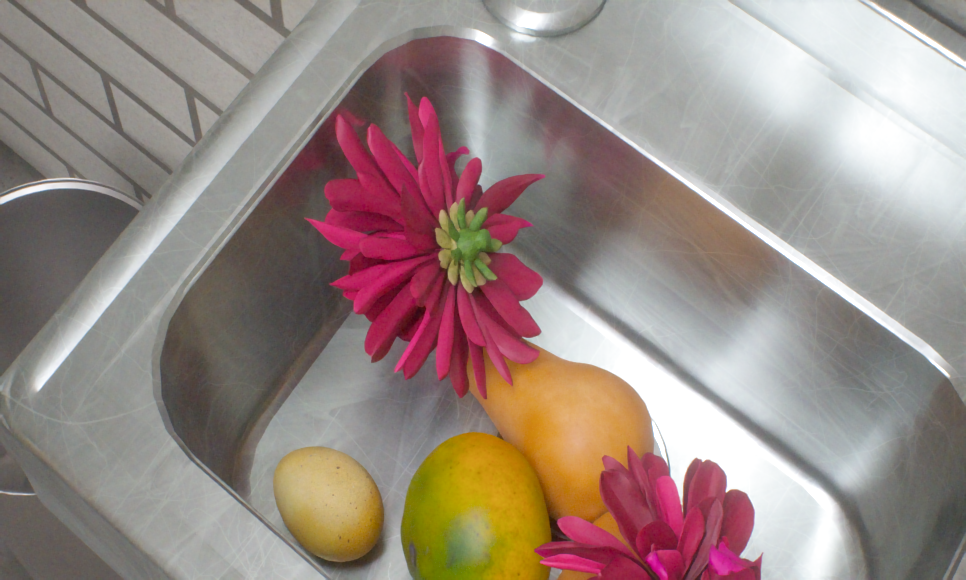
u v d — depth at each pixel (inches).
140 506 22.11
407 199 24.70
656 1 26.49
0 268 51.42
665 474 23.88
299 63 25.70
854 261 24.25
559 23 25.96
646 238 26.63
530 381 26.32
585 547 22.73
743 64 25.93
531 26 25.94
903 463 25.36
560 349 28.86
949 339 23.67
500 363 26.01
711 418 28.29
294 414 28.16
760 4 25.96
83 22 49.70
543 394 25.88
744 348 26.72
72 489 22.36
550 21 25.95
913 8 24.16
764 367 26.68
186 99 48.18
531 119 26.69
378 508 26.13
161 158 53.47
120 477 22.33
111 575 52.01
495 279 26.03
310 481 25.76
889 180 24.95
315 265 27.45
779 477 27.80
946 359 23.52
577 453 25.21
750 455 27.98
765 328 25.96
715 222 25.08
